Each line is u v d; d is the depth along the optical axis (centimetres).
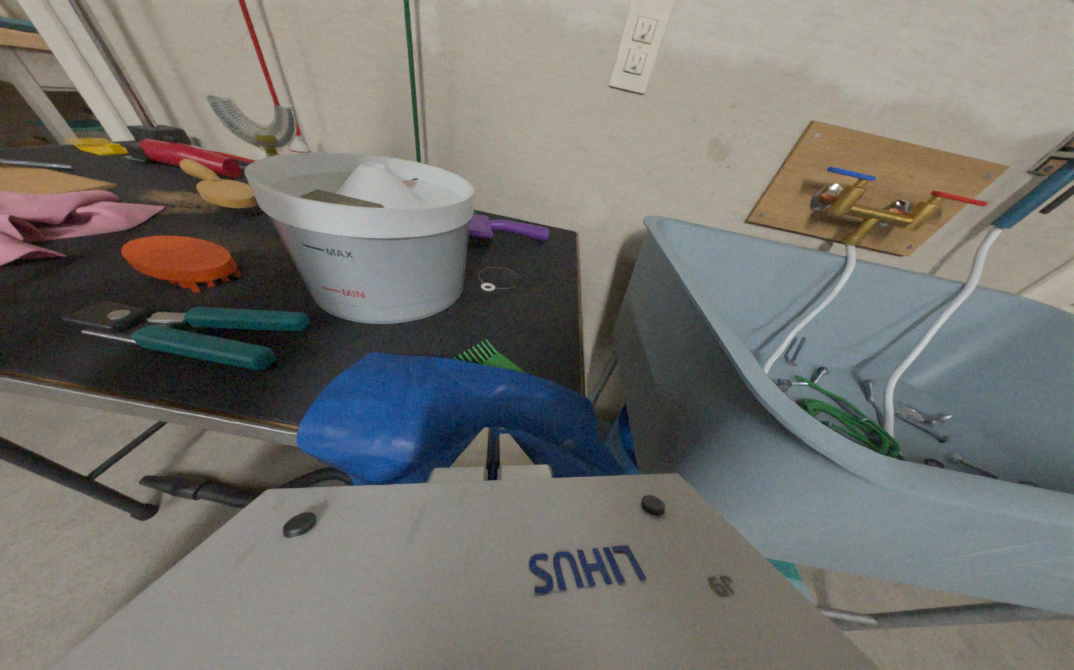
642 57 48.1
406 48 51.2
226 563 5.6
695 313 32.7
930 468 17.9
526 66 51.0
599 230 68.4
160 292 28.4
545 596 5.2
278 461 86.4
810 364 71.7
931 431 58.1
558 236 60.8
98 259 30.4
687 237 57.8
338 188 30.8
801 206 59.3
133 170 48.9
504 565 5.8
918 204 53.4
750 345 71.6
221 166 51.0
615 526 7.0
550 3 45.9
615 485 8.5
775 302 64.2
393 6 48.0
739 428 23.7
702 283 63.3
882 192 56.2
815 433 18.4
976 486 17.4
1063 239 59.1
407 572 5.6
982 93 47.0
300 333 27.5
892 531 24.3
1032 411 56.0
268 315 26.4
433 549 6.1
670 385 36.1
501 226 52.3
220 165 50.9
